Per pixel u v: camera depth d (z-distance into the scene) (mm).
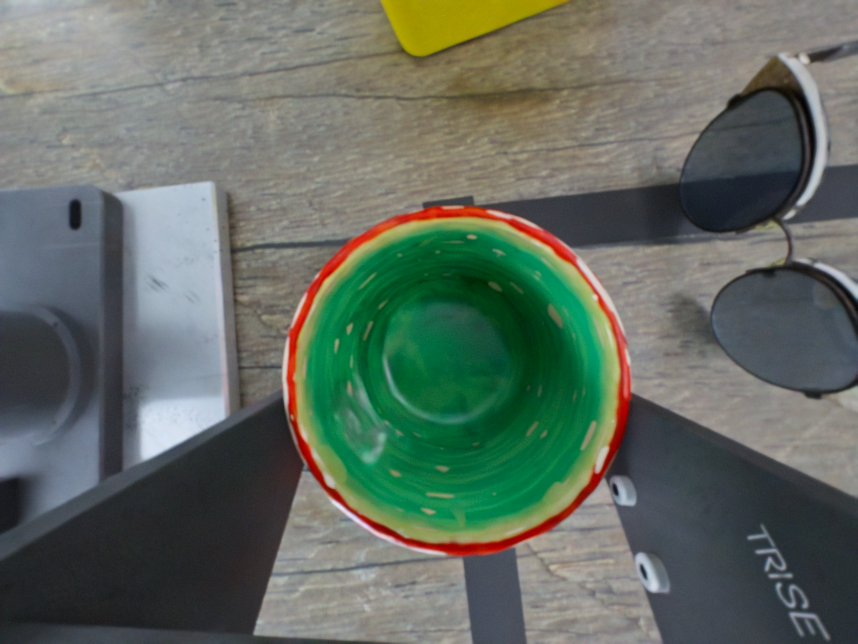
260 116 169
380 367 141
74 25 177
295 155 167
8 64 178
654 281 155
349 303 91
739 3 158
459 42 165
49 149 175
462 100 163
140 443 153
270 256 166
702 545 50
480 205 160
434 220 74
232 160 169
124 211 158
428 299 142
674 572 56
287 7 170
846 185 151
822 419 148
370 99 166
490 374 140
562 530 152
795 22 156
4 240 150
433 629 154
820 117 101
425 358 142
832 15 155
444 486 93
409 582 155
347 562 157
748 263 153
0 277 149
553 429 91
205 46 172
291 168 167
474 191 161
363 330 120
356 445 91
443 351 142
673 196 155
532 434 101
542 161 160
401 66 166
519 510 75
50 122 175
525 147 161
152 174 171
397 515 75
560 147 160
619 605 150
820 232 151
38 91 176
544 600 152
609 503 152
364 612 156
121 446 152
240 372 164
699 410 151
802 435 148
